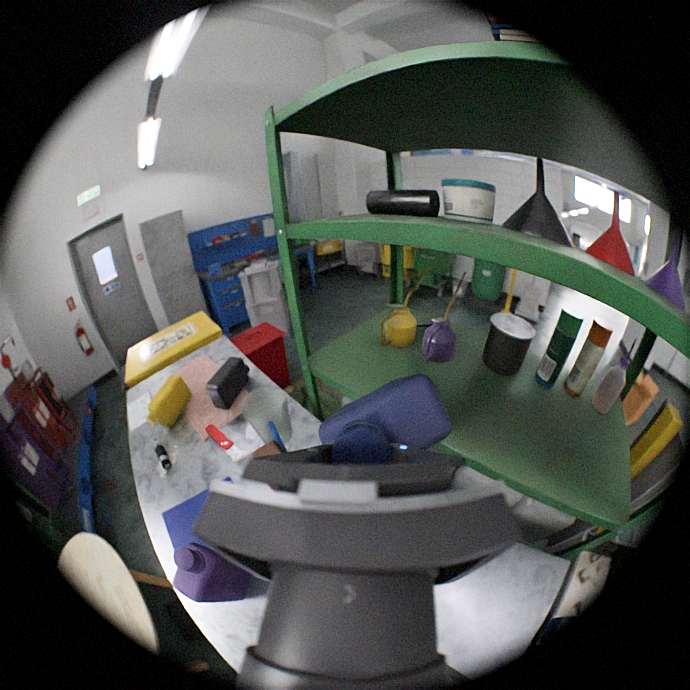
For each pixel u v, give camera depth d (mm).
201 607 164
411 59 96
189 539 307
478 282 2922
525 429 332
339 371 547
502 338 436
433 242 224
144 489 392
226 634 120
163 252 2024
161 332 1200
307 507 56
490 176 2401
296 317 508
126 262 2060
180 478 449
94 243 1556
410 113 241
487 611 134
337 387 526
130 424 589
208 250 2735
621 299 88
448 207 385
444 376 496
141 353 997
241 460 519
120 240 1868
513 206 2405
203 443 559
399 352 590
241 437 584
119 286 2088
